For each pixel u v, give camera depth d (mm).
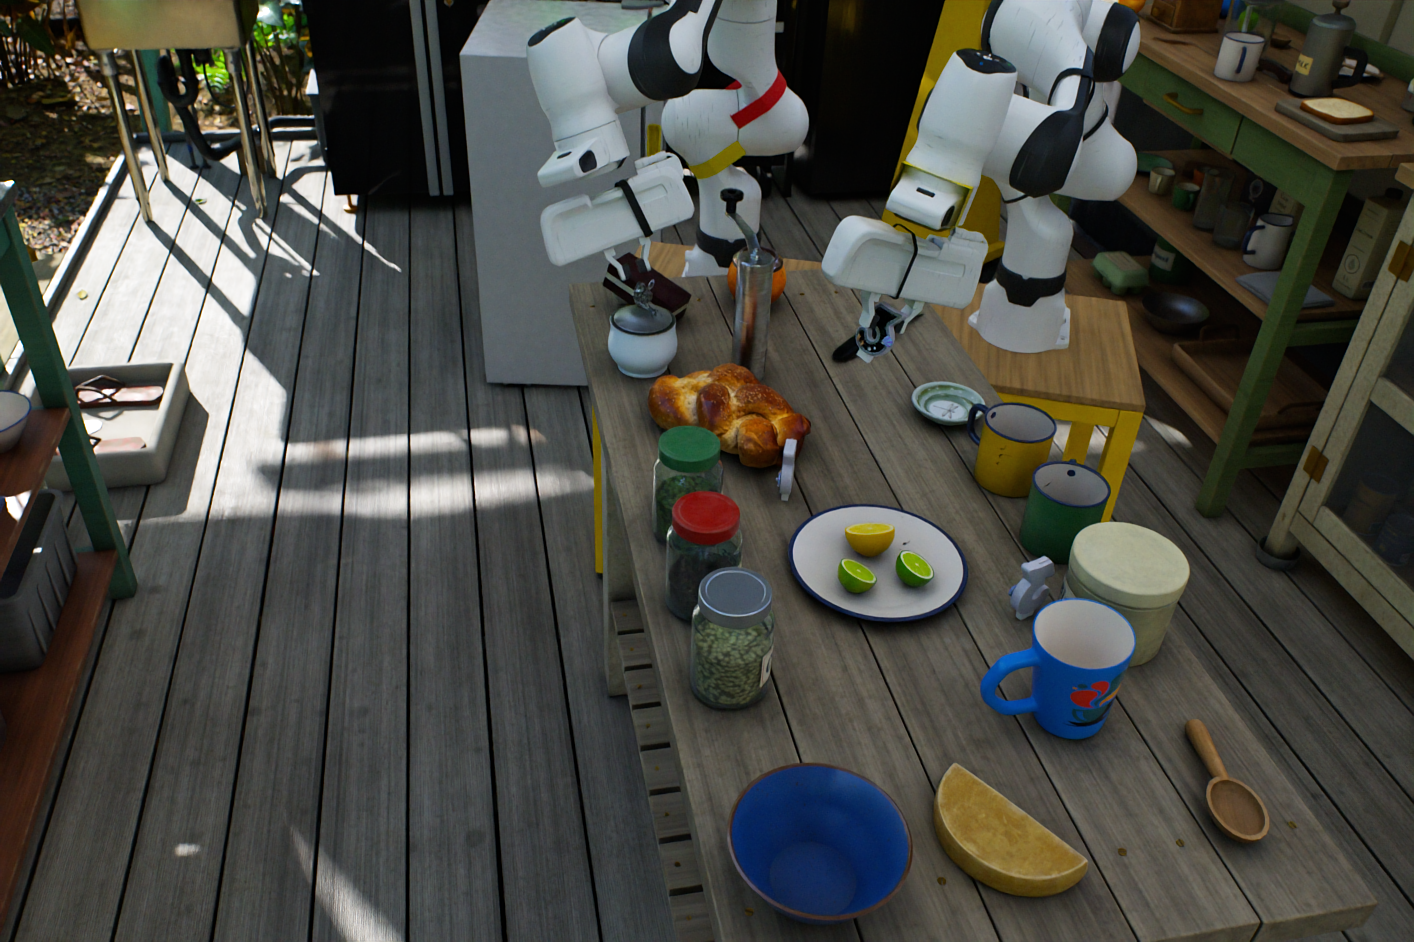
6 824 1752
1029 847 955
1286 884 970
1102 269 3228
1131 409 1962
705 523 1137
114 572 2304
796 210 4052
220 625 2295
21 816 1765
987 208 3433
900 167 1289
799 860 963
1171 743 1090
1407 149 2207
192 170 4127
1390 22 2665
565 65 1406
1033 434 1419
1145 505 2737
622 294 1706
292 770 2016
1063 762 1067
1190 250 2690
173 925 1772
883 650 1175
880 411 1538
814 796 977
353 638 2280
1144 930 930
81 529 2514
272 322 3274
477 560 2663
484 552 2505
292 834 1911
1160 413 3069
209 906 1800
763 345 1552
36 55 5575
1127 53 1579
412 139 3741
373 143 3724
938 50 3201
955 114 1244
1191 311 3068
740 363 1563
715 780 1035
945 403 1544
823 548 1298
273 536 2534
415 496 2655
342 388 3011
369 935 1770
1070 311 2217
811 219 3995
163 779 1990
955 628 1206
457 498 2656
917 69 3877
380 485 2683
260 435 2826
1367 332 2234
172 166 4150
